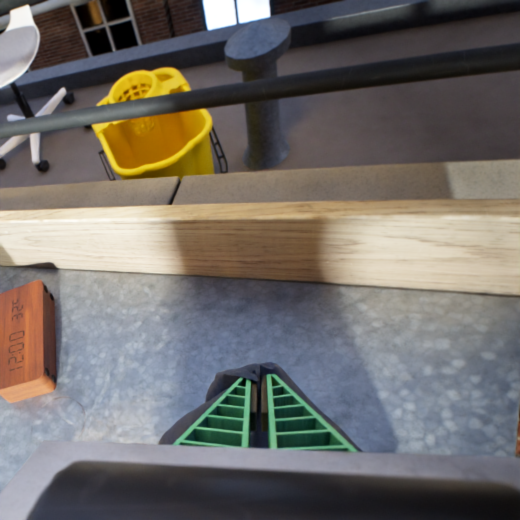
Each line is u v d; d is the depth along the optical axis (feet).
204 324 1.586
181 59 7.102
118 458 0.286
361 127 5.258
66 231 1.744
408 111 5.085
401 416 1.208
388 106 5.231
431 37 5.422
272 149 5.445
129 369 1.633
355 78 1.473
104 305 1.815
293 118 5.761
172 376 1.548
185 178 2.413
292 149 5.541
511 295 1.226
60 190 2.822
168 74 4.928
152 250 1.652
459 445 1.125
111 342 1.719
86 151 7.293
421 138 4.862
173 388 1.527
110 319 1.770
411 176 1.869
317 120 5.582
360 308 1.382
